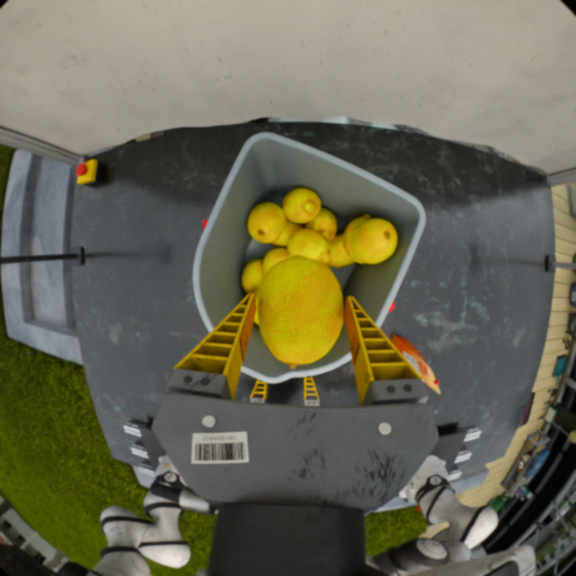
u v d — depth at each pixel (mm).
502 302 598
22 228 1251
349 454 79
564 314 1371
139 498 1426
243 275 565
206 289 400
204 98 451
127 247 645
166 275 647
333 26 241
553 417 1295
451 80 316
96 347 694
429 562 169
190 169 610
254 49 313
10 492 2463
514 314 598
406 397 107
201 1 176
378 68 341
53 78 222
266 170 460
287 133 585
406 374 127
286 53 320
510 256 579
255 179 442
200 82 388
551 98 194
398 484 66
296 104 503
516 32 102
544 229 553
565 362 1398
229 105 494
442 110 431
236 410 97
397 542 1668
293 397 667
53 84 238
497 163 545
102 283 664
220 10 205
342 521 54
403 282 613
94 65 246
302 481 71
